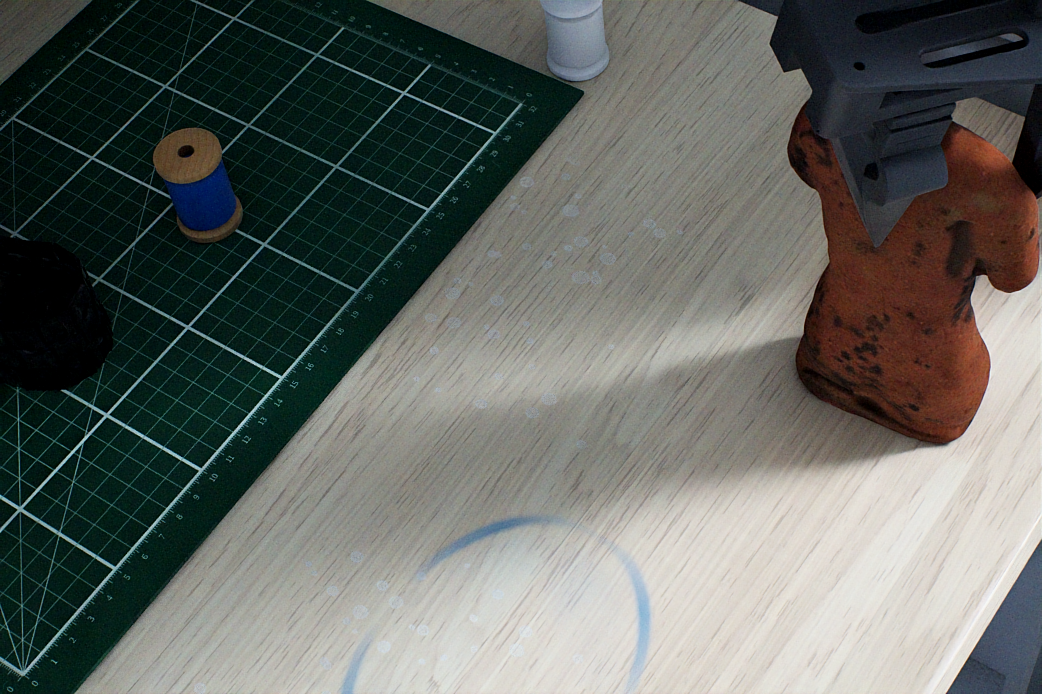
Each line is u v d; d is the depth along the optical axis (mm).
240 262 730
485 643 618
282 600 636
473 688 608
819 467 647
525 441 667
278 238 735
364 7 814
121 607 638
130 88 798
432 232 729
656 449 659
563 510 647
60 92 801
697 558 630
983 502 631
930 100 473
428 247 724
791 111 753
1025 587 975
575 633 617
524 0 810
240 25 815
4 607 643
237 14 820
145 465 674
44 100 799
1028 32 465
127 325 716
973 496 633
